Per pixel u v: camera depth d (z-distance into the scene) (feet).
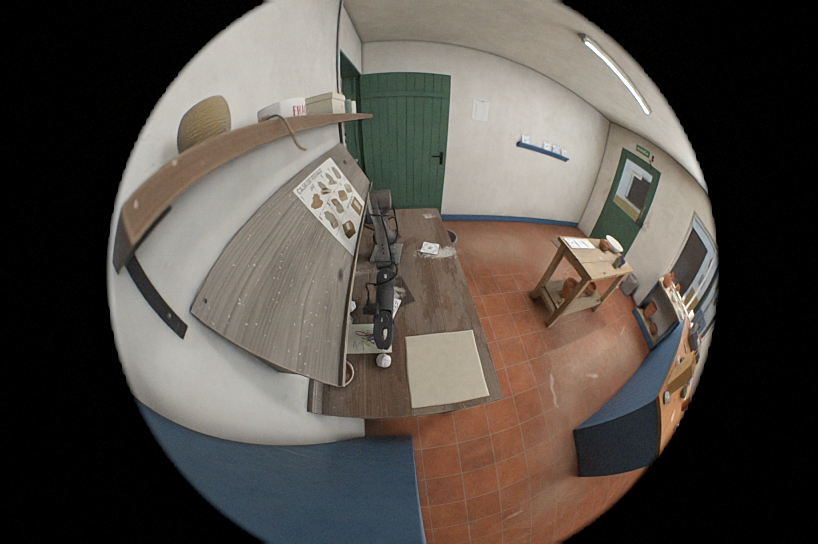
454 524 1.387
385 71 4.209
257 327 0.805
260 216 1.051
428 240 3.701
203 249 0.580
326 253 1.685
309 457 0.707
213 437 0.279
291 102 0.628
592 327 4.850
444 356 2.141
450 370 2.016
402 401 1.768
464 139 6.452
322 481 0.372
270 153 1.112
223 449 0.237
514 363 4.402
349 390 1.819
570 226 9.959
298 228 1.422
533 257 7.479
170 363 0.237
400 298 2.742
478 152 6.869
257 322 0.818
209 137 0.248
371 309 1.760
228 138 0.201
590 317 5.159
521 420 3.272
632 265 5.581
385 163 6.593
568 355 4.310
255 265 0.927
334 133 2.724
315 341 1.177
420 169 6.912
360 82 4.158
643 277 4.749
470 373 1.977
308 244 1.486
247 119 0.686
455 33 2.440
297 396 1.343
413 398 1.790
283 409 1.065
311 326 1.202
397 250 3.401
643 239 4.574
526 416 3.321
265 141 0.342
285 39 0.468
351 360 2.079
